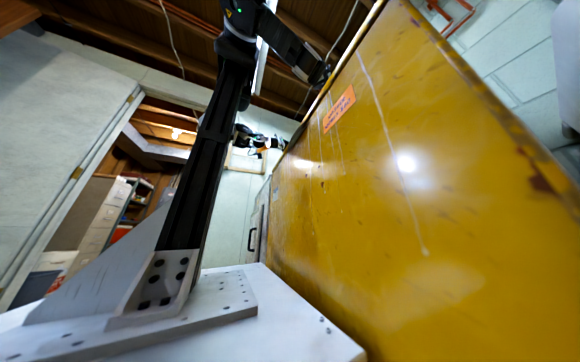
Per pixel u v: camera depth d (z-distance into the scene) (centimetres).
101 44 136.1
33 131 82.2
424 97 12.4
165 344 12.7
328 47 133.5
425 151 11.7
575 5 15.5
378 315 13.1
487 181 8.4
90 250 162.3
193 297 20.2
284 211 44.4
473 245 8.6
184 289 17.5
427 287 10.2
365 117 18.7
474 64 61.3
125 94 117.1
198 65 149.2
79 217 156.2
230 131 35.3
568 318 5.7
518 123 7.9
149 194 295.6
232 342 13.0
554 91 43.2
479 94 9.3
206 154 28.6
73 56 102.9
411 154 12.7
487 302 7.7
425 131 12.0
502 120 8.3
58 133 88.3
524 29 50.0
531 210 7.0
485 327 7.6
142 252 19.4
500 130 8.3
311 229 27.1
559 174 6.5
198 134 29.1
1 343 11.2
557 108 42.3
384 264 13.4
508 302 7.1
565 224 6.1
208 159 28.4
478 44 60.9
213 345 12.6
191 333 14.2
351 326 15.5
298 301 20.6
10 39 85.7
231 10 33.7
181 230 22.4
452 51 11.2
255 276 32.6
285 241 39.3
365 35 21.4
